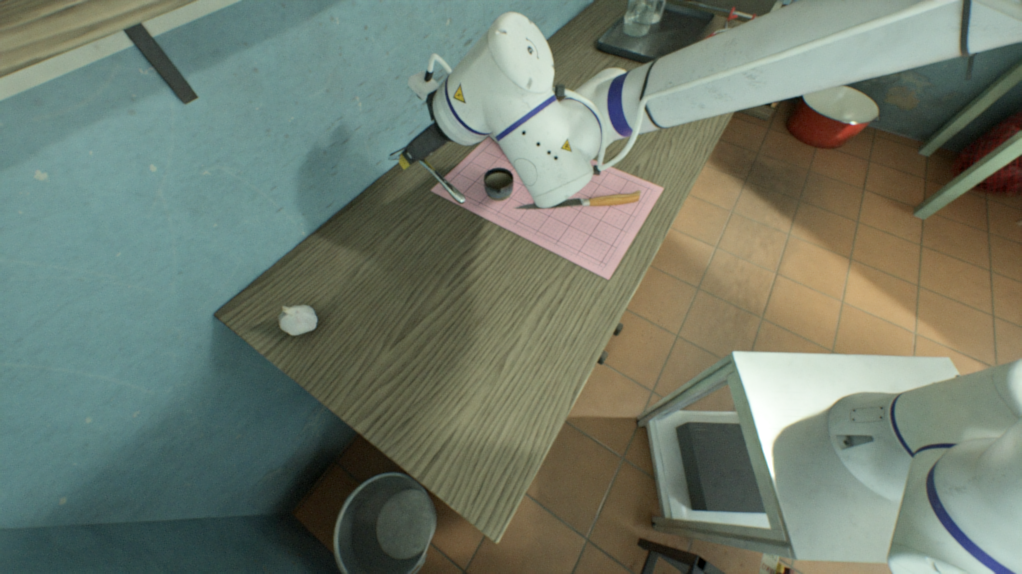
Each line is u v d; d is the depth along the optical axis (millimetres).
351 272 696
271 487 1063
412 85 552
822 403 726
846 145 2258
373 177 825
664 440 1215
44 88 377
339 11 590
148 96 446
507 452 528
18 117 371
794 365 768
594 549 1181
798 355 779
